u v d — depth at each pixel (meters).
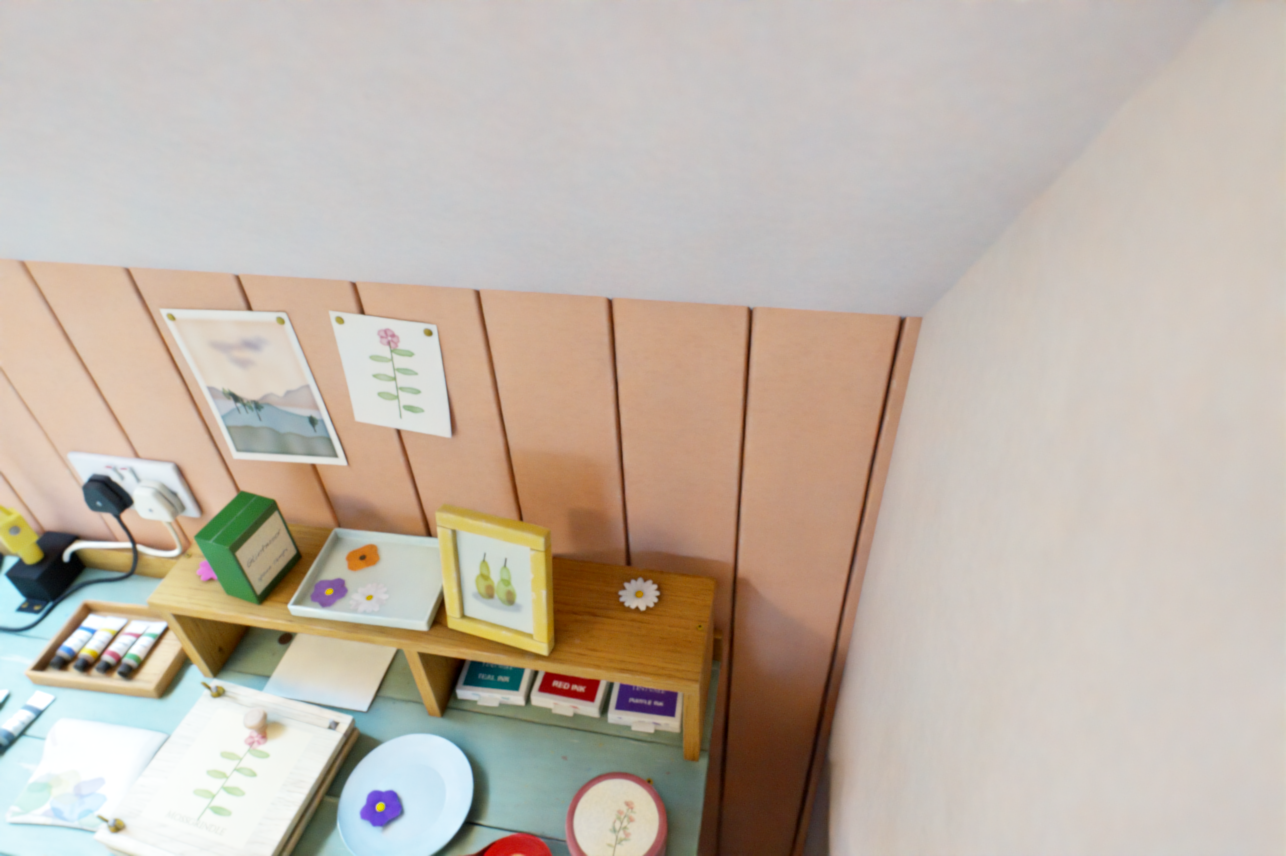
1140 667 0.226
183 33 0.291
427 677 0.868
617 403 0.775
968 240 0.437
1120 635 0.240
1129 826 0.223
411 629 0.827
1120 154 0.275
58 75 0.340
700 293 0.639
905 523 0.631
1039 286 0.350
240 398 0.866
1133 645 0.231
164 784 0.836
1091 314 0.287
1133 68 0.251
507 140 0.361
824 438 0.741
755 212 0.426
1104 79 0.259
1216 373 0.201
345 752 0.880
